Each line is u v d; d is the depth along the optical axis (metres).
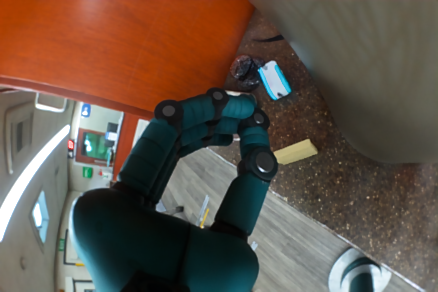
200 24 0.261
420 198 0.057
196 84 0.319
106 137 1.996
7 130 0.303
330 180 0.165
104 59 0.185
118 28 0.174
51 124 1.288
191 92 0.320
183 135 0.104
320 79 0.074
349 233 0.129
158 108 0.079
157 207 2.765
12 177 0.411
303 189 0.192
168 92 0.288
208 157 1.803
